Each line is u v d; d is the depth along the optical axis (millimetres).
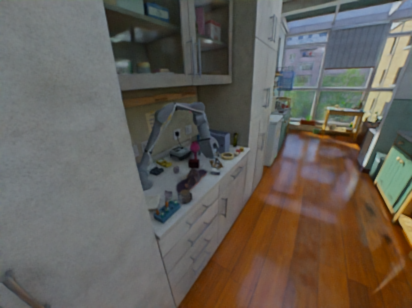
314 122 4430
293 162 2867
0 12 218
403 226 1360
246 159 1470
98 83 359
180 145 1448
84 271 420
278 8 1398
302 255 1305
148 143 875
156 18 726
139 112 1071
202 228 1008
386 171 1830
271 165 2815
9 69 240
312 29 3805
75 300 411
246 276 1192
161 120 836
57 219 344
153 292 716
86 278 428
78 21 299
